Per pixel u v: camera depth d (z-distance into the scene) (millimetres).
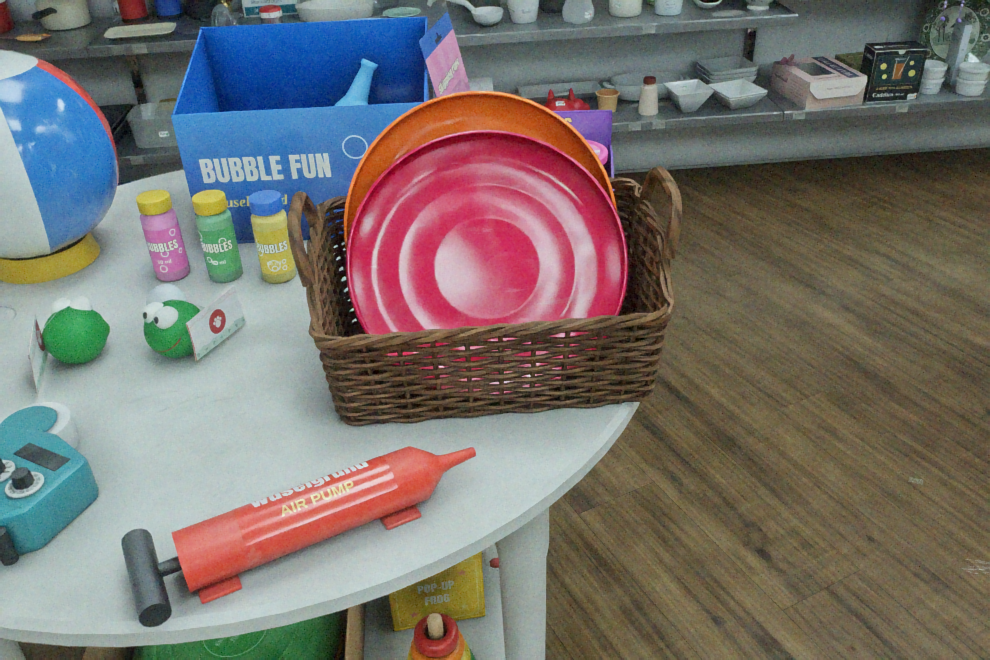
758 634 1478
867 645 1451
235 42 1164
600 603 1544
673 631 1489
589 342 761
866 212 2785
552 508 1743
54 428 759
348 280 824
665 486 1783
